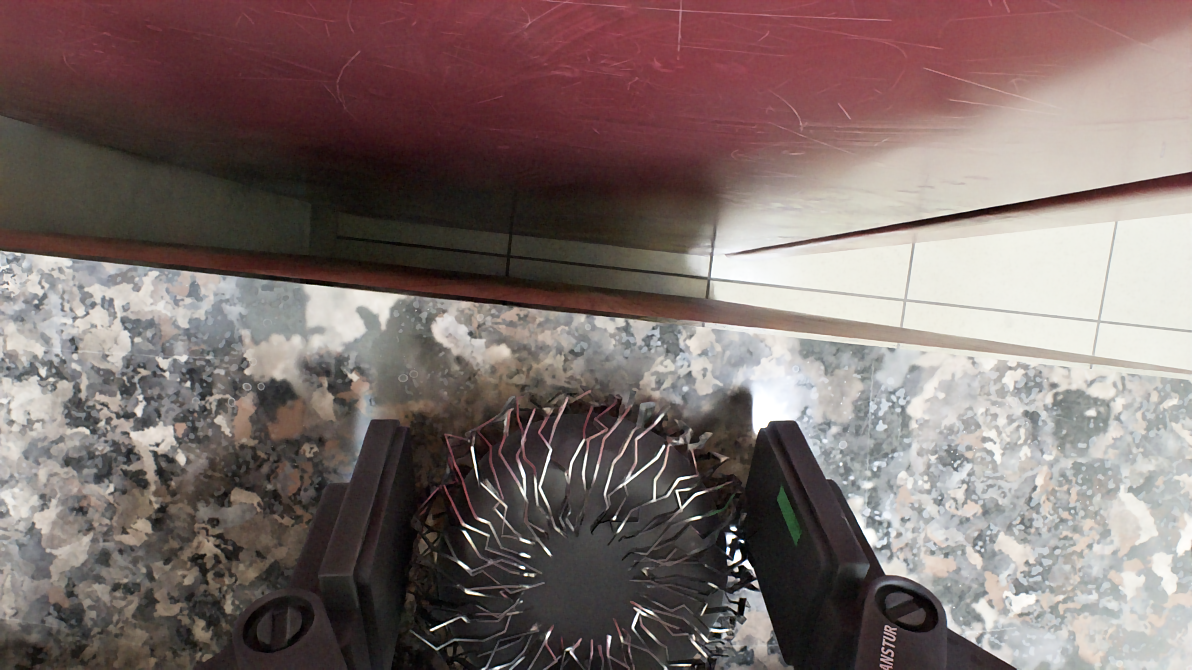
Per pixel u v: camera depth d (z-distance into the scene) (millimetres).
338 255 999
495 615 128
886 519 165
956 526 166
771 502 137
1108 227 1035
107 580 160
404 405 158
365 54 179
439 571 128
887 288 1031
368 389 158
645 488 130
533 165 330
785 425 141
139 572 160
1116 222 1035
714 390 161
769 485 138
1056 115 167
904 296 1034
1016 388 163
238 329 156
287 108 261
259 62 199
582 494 130
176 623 161
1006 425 164
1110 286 1043
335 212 980
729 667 167
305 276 199
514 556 129
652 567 130
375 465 123
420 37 161
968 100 163
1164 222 1037
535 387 159
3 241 209
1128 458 166
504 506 130
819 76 157
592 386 160
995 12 116
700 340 160
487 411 159
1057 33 122
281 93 236
